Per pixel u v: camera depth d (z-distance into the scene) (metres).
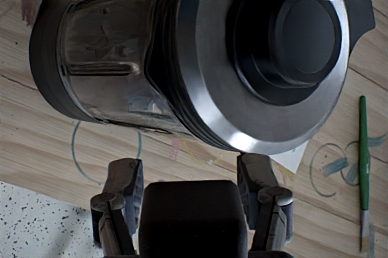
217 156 0.746
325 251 0.841
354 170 0.865
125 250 0.193
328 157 0.839
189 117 0.421
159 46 0.415
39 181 0.634
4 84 0.613
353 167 0.864
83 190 0.659
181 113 0.425
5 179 0.616
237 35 0.403
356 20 0.487
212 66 0.402
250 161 0.251
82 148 0.657
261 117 0.423
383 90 0.892
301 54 0.402
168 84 0.416
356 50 0.862
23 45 0.622
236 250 0.139
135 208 0.234
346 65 0.464
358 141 0.867
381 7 0.886
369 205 0.882
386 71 0.894
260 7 0.406
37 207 1.445
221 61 0.405
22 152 0.624
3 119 0.614
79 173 0.656
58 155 0.644
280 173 0.796
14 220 1.418
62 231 1.477
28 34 0.625
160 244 0.139
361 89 0.868
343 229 0.857
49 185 0.640
